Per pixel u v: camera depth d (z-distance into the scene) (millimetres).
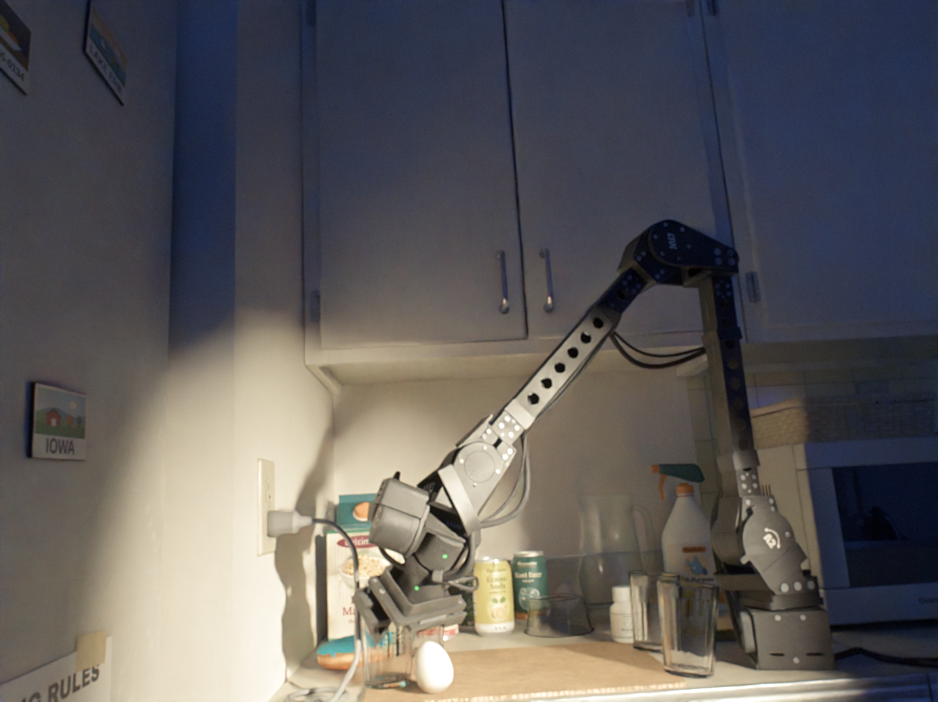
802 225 1219
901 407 1146
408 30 1270
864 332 1197
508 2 1288
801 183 1235
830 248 1213
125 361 604
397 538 761
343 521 1230
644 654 932
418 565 785
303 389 1141
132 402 614
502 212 1206
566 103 1251
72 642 497
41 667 455
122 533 582
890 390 1492
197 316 765
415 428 1449
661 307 1181
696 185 1228
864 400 1138
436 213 1201
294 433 1053
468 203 1207
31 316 466
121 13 630
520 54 1268
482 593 1147
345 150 1219
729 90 1276
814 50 1289
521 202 1211
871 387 1487
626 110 1252
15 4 465
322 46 1257
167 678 692
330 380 1318
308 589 1102
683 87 1265
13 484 437
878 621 1006
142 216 655
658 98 1259
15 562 436
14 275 449
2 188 441
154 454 655
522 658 950
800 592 851
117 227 601
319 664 1007
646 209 1216
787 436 1167
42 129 490
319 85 1242
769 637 835
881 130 1261
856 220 1225
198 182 796
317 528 1206
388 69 1253
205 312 767
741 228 1227
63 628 486
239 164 817
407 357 1162
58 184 508
